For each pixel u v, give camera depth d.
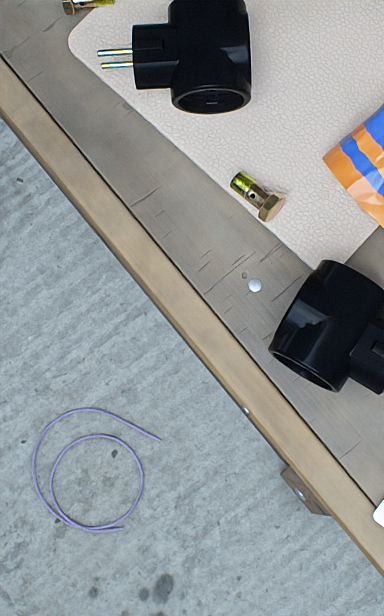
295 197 0.658
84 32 0.680
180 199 0.665
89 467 1.535
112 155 0.671
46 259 1.585
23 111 0.677
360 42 0.674
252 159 0.663
